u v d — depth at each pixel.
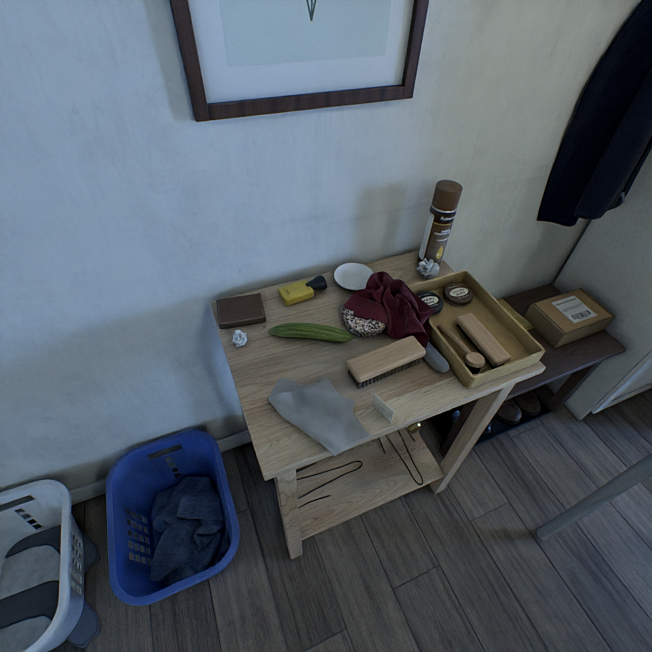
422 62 0.797
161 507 1.387
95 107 0.638
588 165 1.148
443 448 1.556
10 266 0.759
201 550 1.268
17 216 0.703
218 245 0.909
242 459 1.542
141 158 0.717
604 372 1.541
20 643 1.145
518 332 0.920
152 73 0.636
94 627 1.172
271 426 0.765
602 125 1.085
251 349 0.890
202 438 1.337
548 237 1.427
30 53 0.565
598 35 0.917
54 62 0.582
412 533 1.387
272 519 1.399
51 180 0.685
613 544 1.390
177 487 1.393
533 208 1.274
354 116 0.820
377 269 1.097
